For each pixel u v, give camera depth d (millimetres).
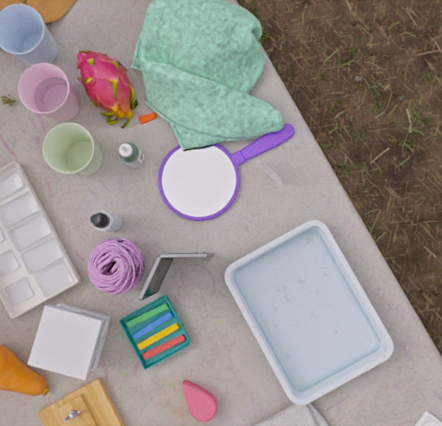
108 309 938
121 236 946
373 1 1716
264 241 938
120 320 916
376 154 1683
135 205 949
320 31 1714
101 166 955
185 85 883
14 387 893
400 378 915
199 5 883
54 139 892
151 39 887
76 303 940
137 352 918
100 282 870
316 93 1701
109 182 953
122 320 932
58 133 889
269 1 1726
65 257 924
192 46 864
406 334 920
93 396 913
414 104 1690
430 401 911
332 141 1690
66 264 944
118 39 970
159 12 889
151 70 889
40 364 860
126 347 933
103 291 883
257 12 1725
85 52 919
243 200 944
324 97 1700
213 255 926
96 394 913
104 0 976
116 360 932
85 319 862
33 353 861
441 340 1636
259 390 921
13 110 967
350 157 1685
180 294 936
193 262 939
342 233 934
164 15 886
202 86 881
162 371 928
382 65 1701
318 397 876
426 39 1702
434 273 1653
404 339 919
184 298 935
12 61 973
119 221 924
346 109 1695
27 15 914
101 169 955
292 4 1723
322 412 915
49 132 868
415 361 916
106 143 958
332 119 1694
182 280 937
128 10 973
